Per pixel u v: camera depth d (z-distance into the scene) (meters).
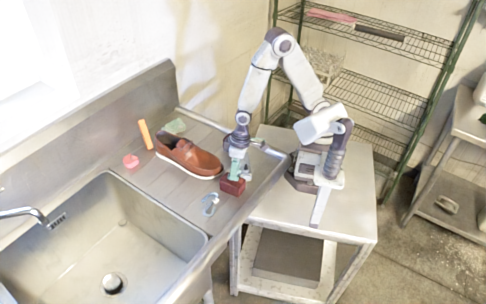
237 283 1.570
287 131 1.492
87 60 0.998
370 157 1.379
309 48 2.149
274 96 2.519
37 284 1.067
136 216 1.270
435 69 1.852
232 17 1.593
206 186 1.127
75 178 1.102
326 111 0.569
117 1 0.991
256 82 0.856
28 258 0.992
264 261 1.610
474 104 1.613
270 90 2.404
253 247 1.782
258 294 1.609
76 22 0.901
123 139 1.243
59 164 1.016
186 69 1.472
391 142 2.356
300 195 1.210
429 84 1.930
